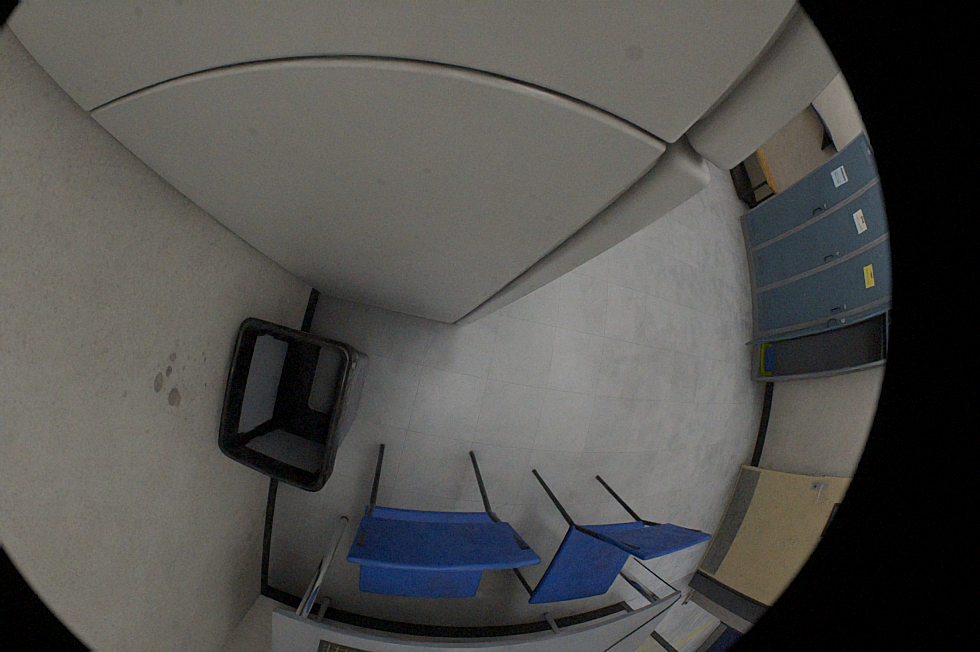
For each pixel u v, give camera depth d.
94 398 0.266
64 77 0.090
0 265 0.089
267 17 0.107
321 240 0.512
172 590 0.301
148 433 0.393
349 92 0.168
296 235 0.514
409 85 0.155
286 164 0.275
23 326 0.134
